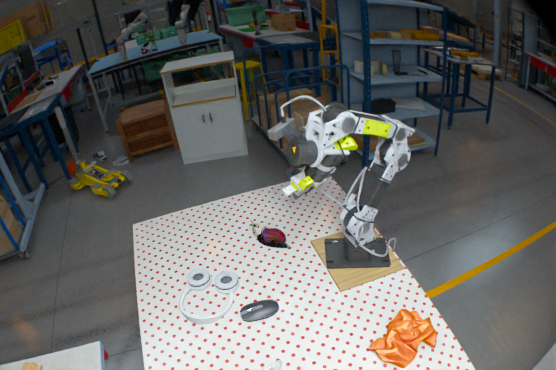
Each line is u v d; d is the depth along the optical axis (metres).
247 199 1.413
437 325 0.869
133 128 3.316
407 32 2.159
